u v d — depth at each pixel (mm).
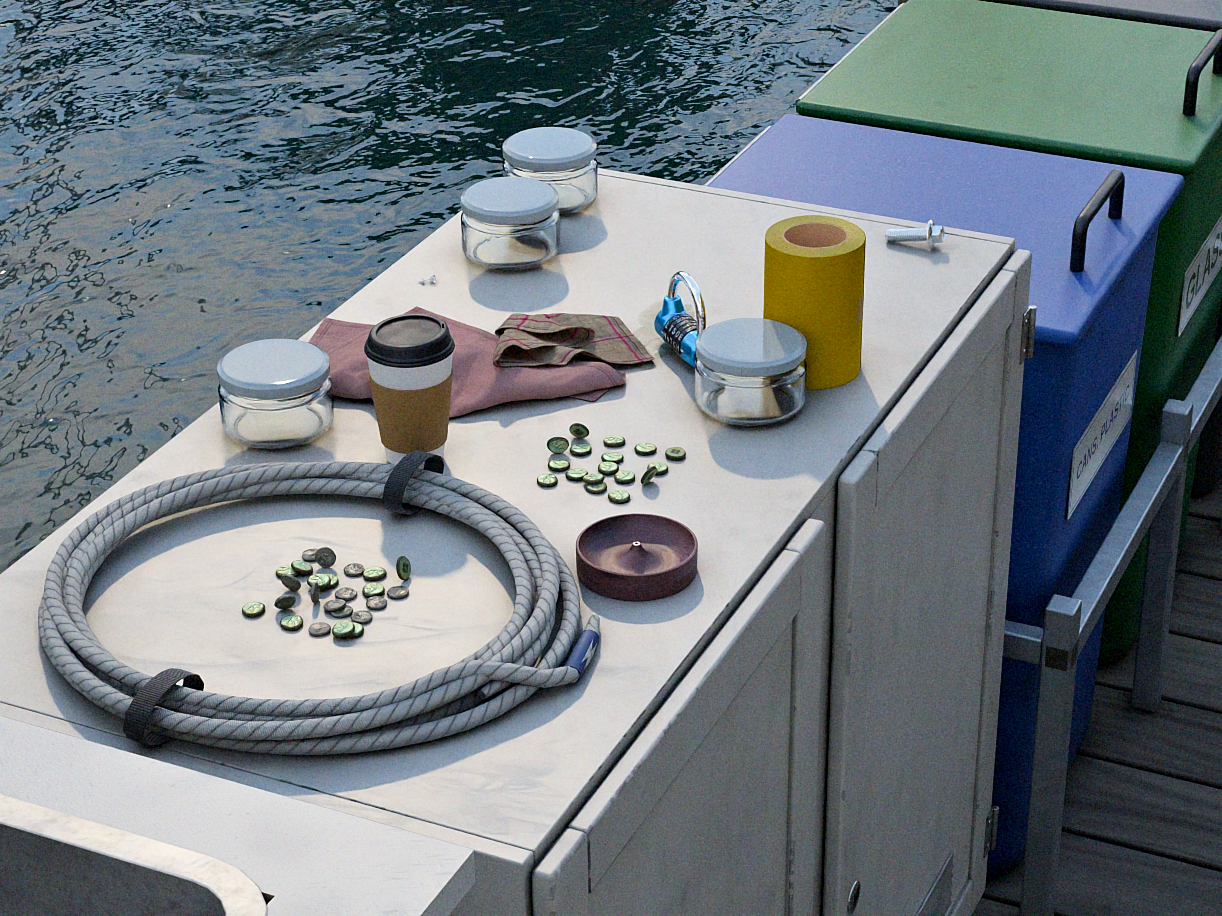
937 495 2176
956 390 2144
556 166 2318
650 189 2401
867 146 2801
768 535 1849
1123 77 2976
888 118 2881
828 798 2078
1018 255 2281
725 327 2014
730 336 2000
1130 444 2967
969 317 2173
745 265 2252
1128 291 2635
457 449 1965
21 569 1818
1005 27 3129
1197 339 3097
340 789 1587
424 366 1884
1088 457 2622
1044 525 2547
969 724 2449
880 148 2796
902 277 2227
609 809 1584
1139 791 2913
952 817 2460
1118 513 2875
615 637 1734
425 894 1370
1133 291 2660
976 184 2706
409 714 1618
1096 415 2618
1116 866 2795
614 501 1890
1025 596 2584
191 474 1888
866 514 1971
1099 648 2954
